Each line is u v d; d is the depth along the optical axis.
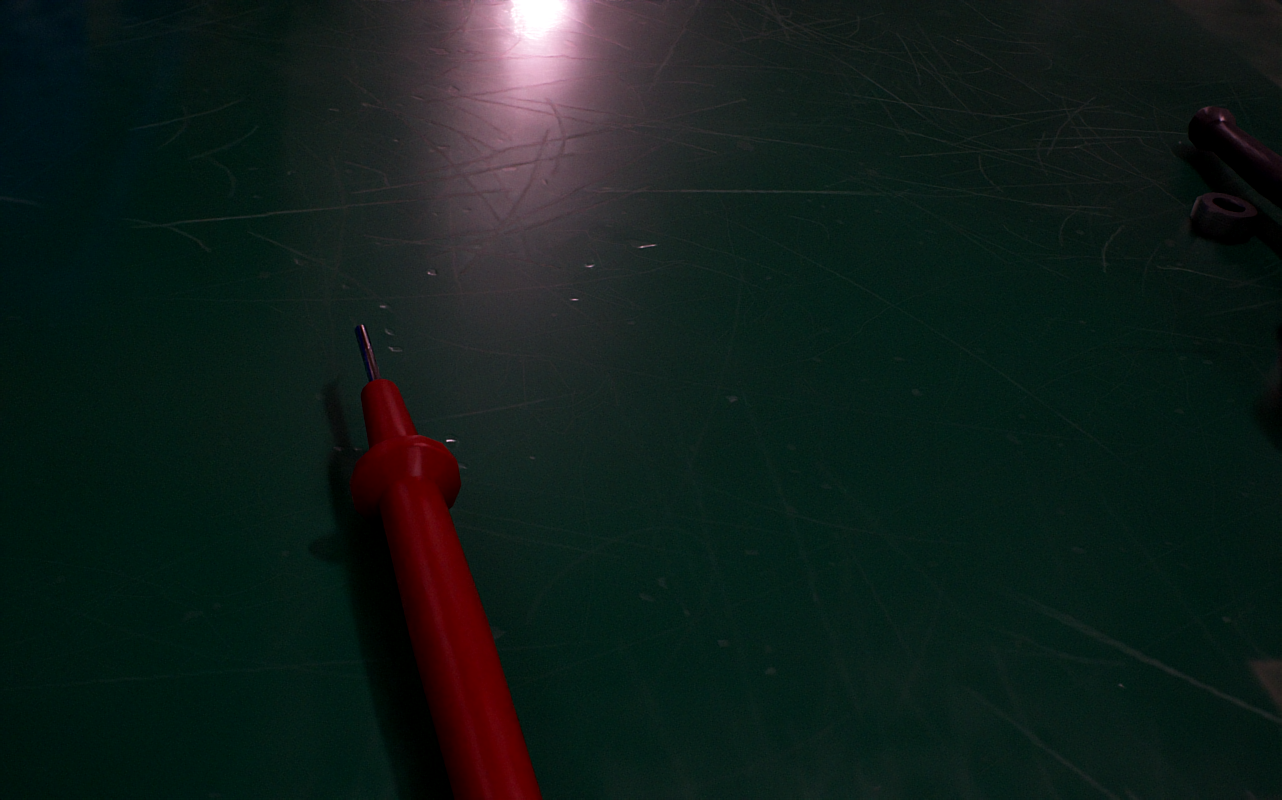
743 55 0.438
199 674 0.211
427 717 0.211
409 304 0.299
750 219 0.352
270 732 0.204
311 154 0.345
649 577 0.242
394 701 0.212
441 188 0.341
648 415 0.280
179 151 0.337
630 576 0.242
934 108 0.427
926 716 0.226
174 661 0.212
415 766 0.203
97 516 0.234
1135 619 0.253
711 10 0.465
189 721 0.204
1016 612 0.249
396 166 0.347
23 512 0.232
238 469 0.249
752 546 0.253
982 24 0.494
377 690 0.213
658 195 0.355
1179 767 0.225
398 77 0.388
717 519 0.257
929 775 0.216
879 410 0.293
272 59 0.385
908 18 0.488
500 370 0.285
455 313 0.299
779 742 0.217
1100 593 0.257
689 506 0.259
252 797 0.195
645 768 0.209
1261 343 0.341
